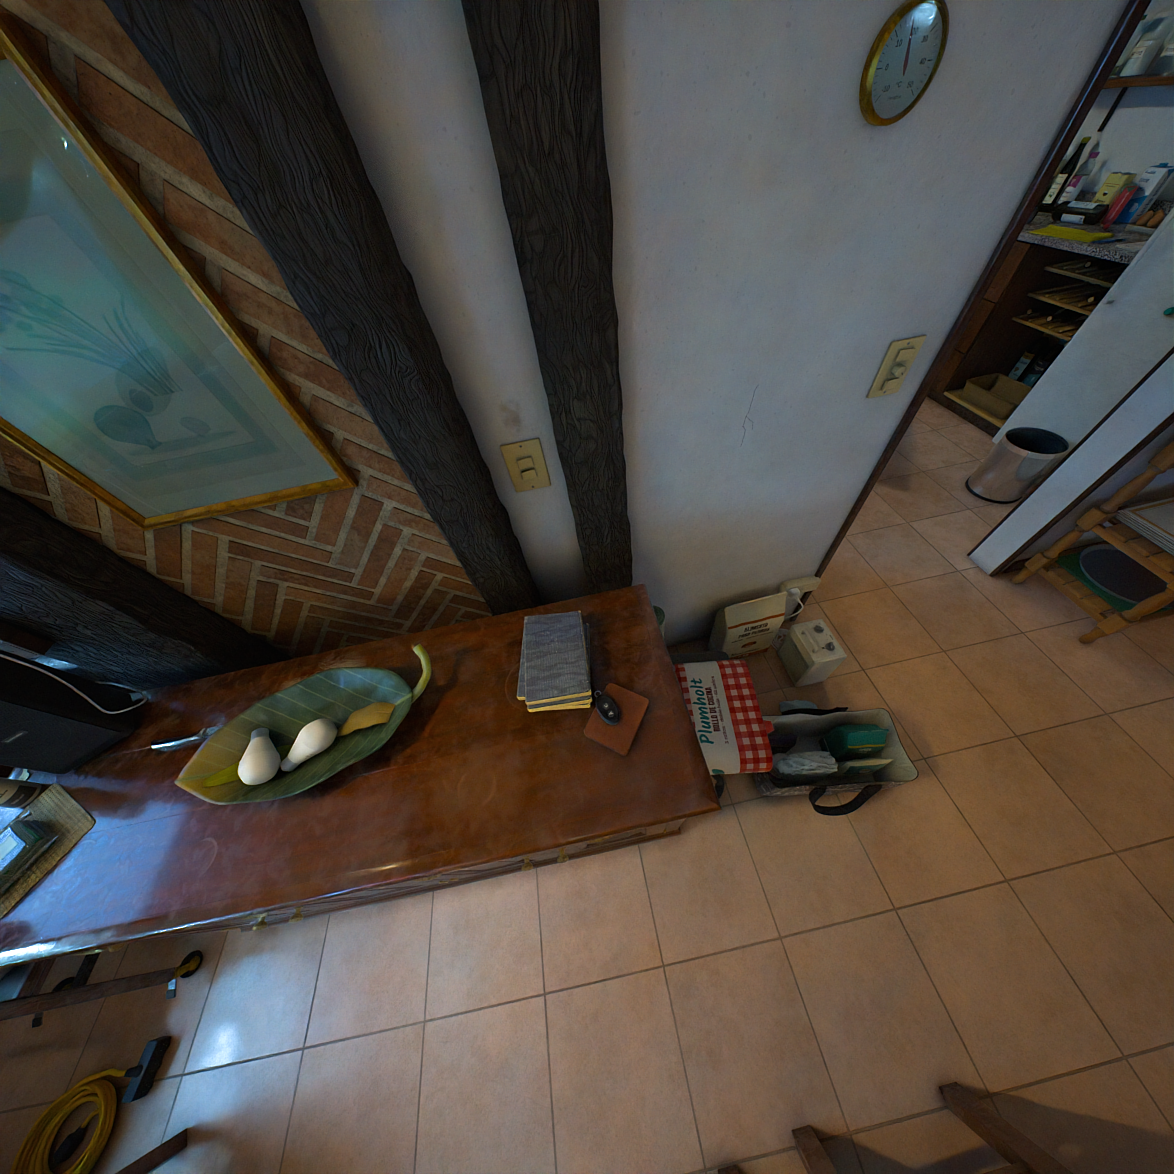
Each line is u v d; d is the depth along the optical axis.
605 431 0.735
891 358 0.797
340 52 0.409
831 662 1.339
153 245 0.476
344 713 0.769
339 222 0.428
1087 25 0.484
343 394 0.659
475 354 0.661
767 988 1.014
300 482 0.759
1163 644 1.434
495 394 0.719
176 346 0.558
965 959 1.001
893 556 1.841
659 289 0.634
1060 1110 0.837
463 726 0.747
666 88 0.468
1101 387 1.663
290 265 0.450
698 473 0.955
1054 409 1.841
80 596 0.758
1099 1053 0.878
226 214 0.476
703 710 1.099
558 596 1.251
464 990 1.083
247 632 1.096
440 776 0.694
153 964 1.199
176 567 0.875
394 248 0.508
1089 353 1.677
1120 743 1.256
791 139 0.522
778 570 1.368
